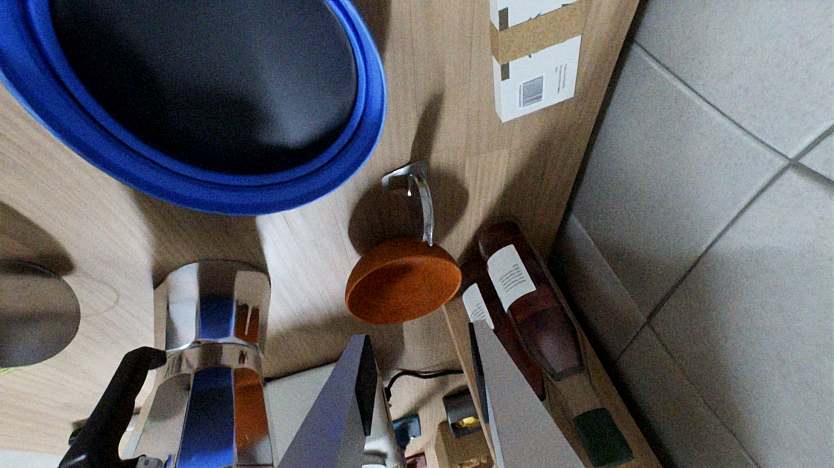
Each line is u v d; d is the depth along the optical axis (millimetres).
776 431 329
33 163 293
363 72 281
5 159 289
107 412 272
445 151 368
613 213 433
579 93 359
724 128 295
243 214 318
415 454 1175
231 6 243
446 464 995
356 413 153
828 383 287
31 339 333
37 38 234
